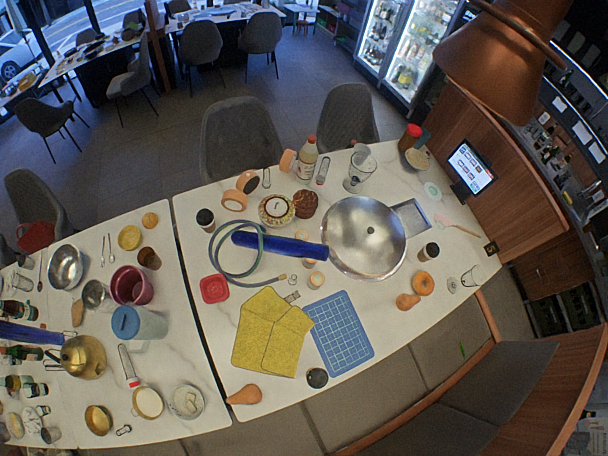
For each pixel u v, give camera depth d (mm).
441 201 1079
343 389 915
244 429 794
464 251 967
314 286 776
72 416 475
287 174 1035
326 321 780
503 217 902
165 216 886
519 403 510
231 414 818
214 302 719
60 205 979
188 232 869
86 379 519
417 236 971
